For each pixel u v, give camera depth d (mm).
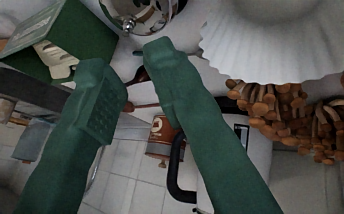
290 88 214
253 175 57
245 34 194
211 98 78
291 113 220
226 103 359
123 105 119
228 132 67
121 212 728
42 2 225
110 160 894
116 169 843
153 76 91
